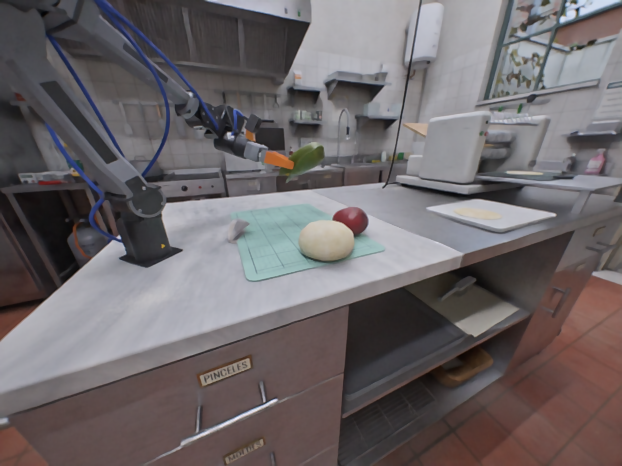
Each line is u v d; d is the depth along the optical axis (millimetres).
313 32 2250
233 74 2106
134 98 1889
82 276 376
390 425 777
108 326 267
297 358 371
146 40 341
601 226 770
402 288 968
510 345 900
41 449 250
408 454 787
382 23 2491
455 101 2632
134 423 287
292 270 377
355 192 1032
